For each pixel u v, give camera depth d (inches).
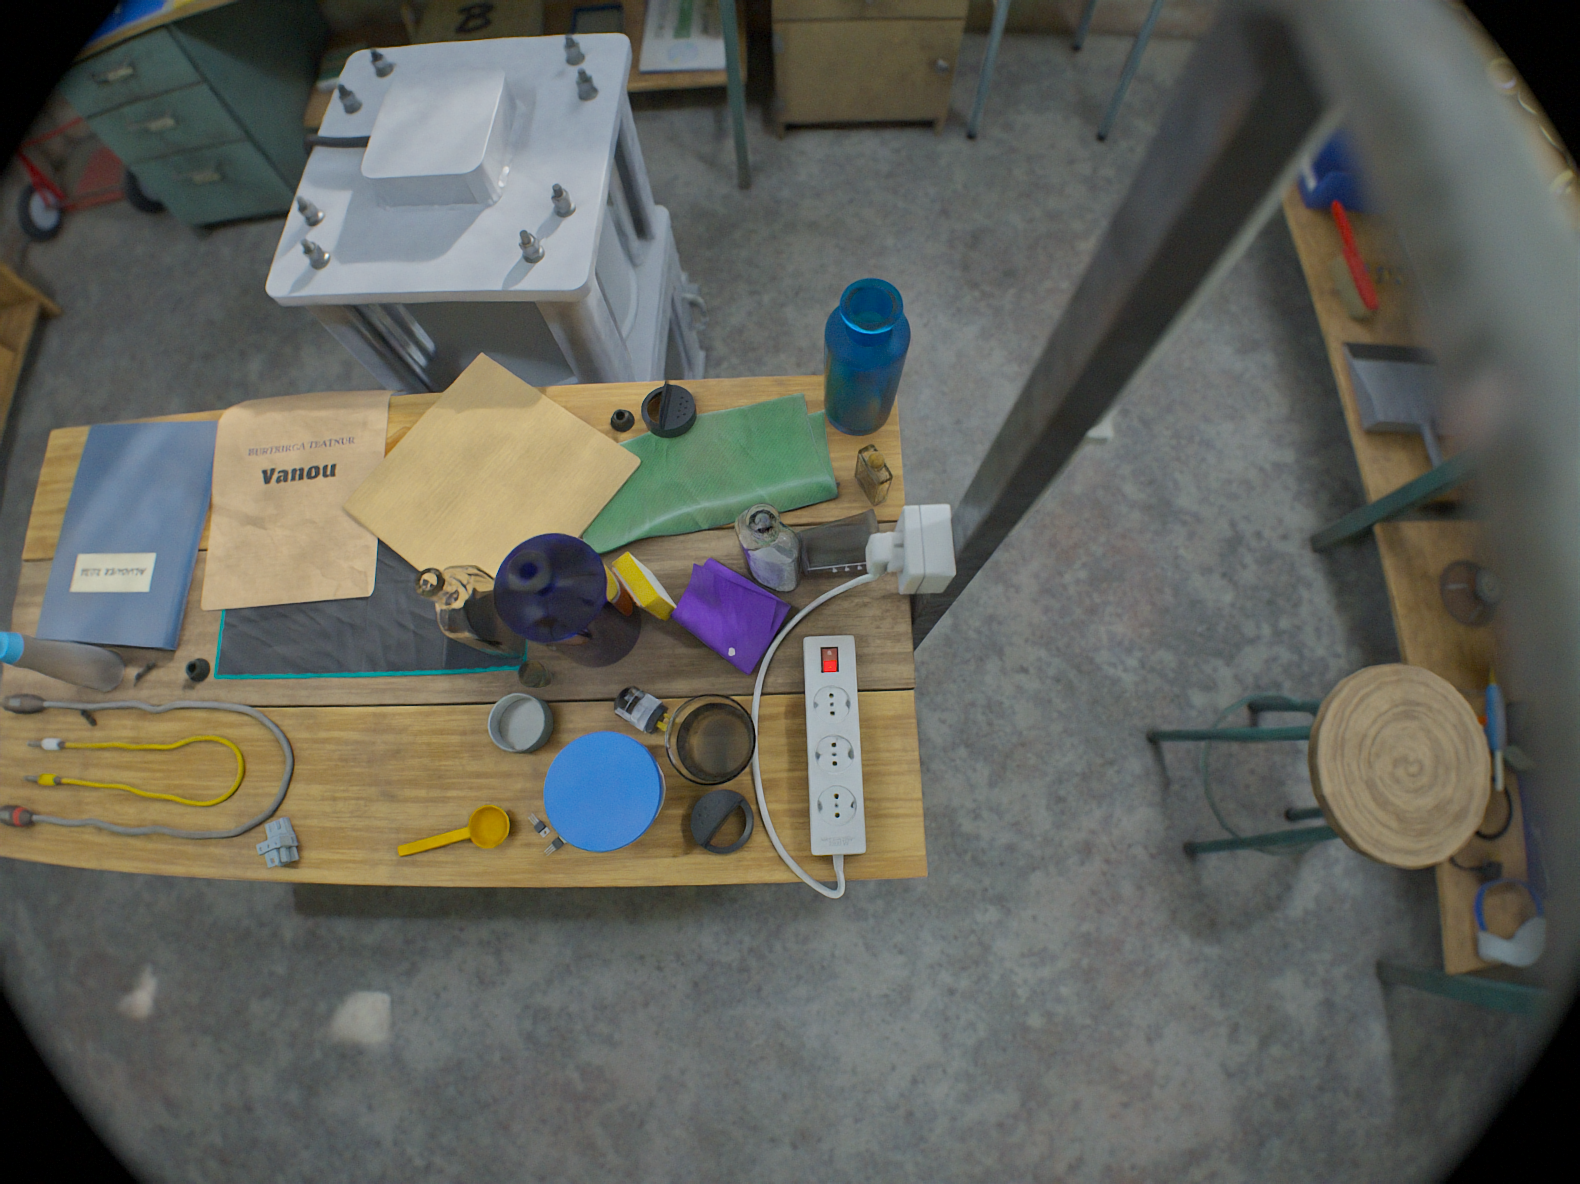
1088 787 60.86
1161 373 70.50
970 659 63.77
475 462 36.51
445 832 32.17
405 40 75.04
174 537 35.28
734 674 33.75
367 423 37.30
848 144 78.21
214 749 33.22
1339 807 39.43
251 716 33.60
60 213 78.60
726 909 58.98
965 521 23.61
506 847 31.98
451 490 36.11
